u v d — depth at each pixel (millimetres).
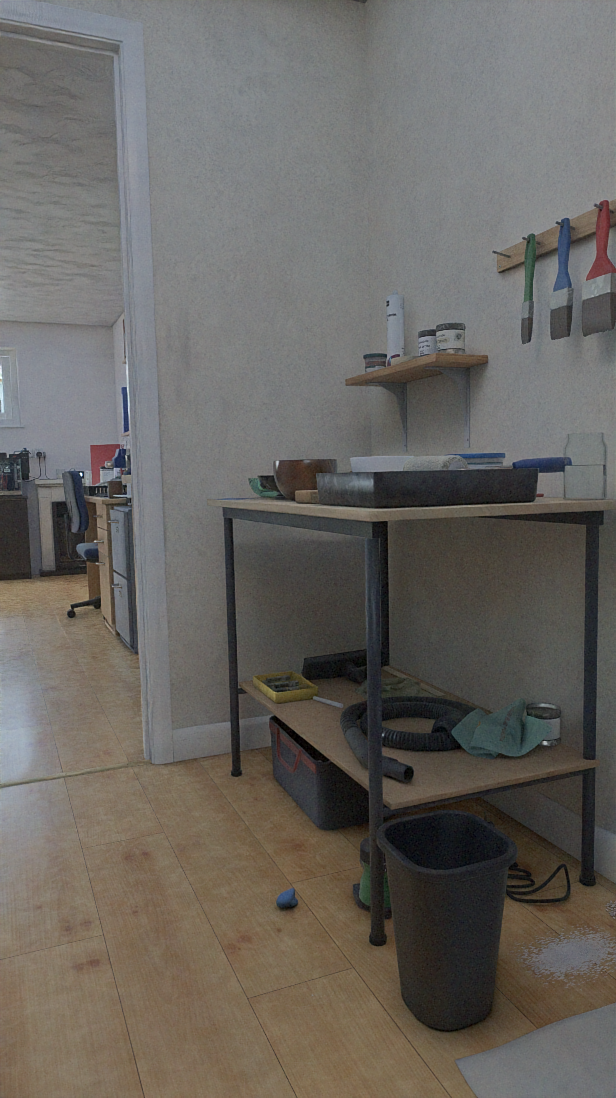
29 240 4530
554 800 1734
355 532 1346
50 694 3039
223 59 2179
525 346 1734
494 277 1824
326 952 1354
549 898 1509
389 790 1403
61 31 2013
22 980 1297
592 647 1504
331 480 1441
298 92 2271
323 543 2424
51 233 4412
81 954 1364
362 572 2486
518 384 1765
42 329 6883
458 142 1925
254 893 1552
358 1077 1072
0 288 5635
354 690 2059
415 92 2096
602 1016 1178
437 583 2140
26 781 2152
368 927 1426
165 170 2144
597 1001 1214
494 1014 1190
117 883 1602
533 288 1698
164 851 1735
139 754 2352
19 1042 1153
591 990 1240
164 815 1921
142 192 2112
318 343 2361
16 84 2754
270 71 2234
